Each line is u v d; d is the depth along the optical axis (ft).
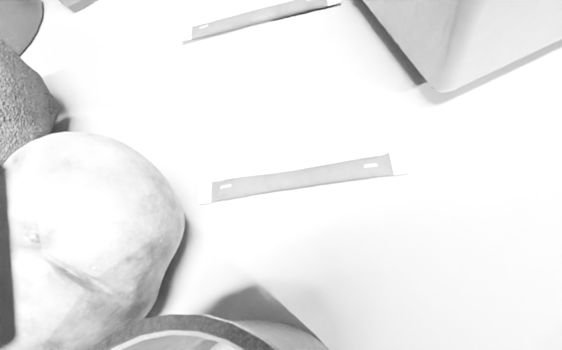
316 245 0.530
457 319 0.447
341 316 0.483
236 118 0.664
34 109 0.606
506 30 0.428
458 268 0.470
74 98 0.806
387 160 0.535
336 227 0.533
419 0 0.443
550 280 0.438
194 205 0.612
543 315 0.426
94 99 0.787
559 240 0.453
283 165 0.599
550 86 0.535
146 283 0.444
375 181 0.546
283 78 0.673
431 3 0.421
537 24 0.442
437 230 0.495
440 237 0.491
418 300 0.467
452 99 0.568
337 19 0.697
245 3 0.785
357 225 0.527
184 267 0.571
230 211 0.590
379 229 0.516
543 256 0.450
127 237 0.393
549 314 0.425
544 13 0.427
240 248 0.559
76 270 0.385
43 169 0.389
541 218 0.468
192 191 0.625
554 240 0.454
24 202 0.389
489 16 0.391
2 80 0.569
